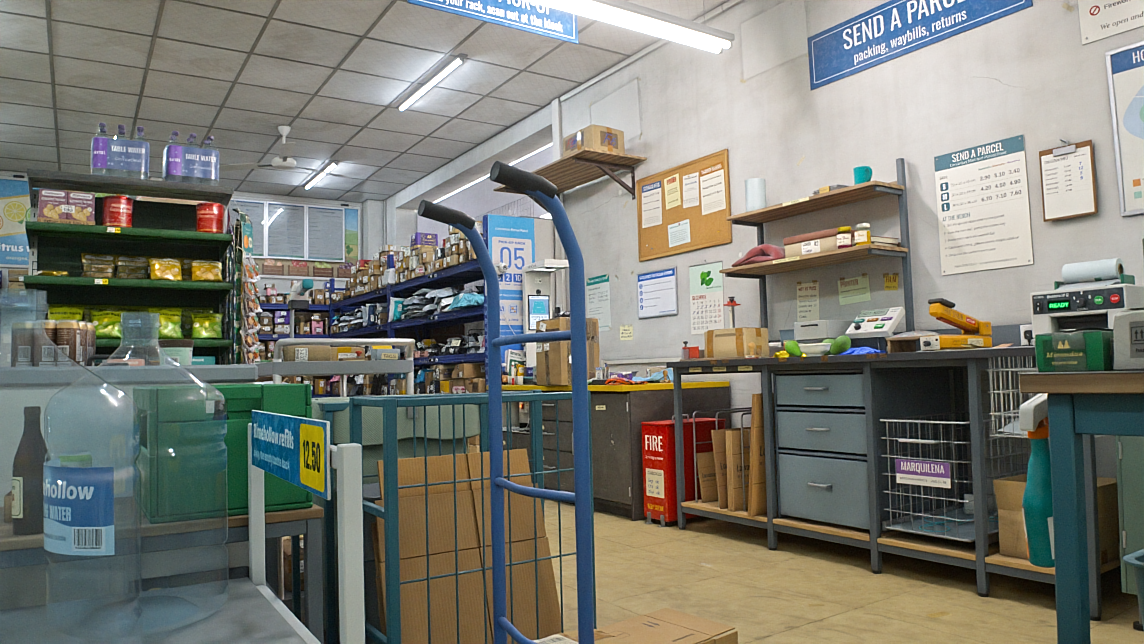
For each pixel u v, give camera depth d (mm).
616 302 5660
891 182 3707
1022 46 3217
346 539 929
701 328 4891
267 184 8883
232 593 1314
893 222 3749
